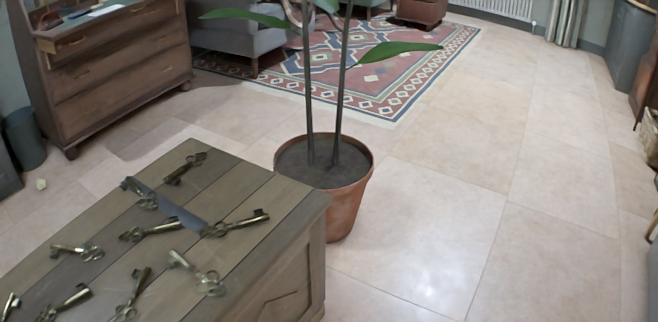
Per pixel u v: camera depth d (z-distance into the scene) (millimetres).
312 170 1285
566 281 1189
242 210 805
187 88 2404
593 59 3393
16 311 522
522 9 3766
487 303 1151
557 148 1921
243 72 2650
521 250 1335
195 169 919
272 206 818
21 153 1609
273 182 883
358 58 2874
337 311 1151
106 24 1692
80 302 574
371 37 3319
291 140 1403
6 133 1511
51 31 1254
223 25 2388
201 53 3030
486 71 2788
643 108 2021
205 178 891
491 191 1626
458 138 1980
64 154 1829
